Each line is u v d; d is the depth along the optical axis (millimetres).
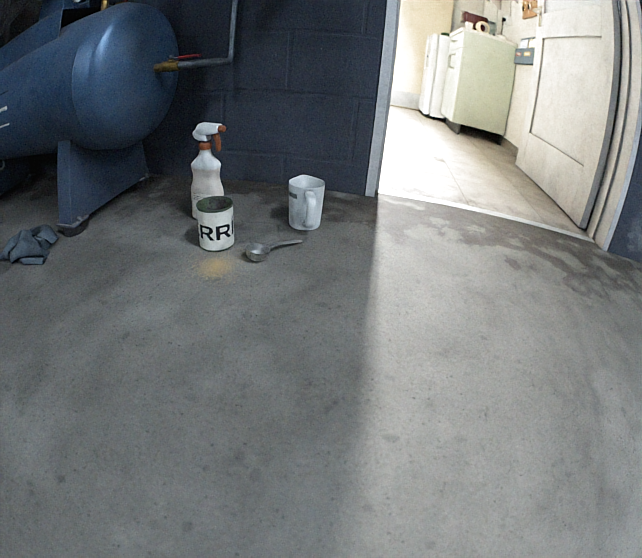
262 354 534
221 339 551
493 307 676
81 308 566
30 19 604
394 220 973
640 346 577
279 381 494
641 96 662
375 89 923
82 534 245
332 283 702
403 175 1340
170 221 875
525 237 989
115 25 533
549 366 537
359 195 1107
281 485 361
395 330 602
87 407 400
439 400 480
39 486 273
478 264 815
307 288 682
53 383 417
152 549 262
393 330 602
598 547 230
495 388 499
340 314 627
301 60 907
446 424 444
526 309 677
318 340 570
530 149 1650
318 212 865
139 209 930
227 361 515
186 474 355
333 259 776
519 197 1333
